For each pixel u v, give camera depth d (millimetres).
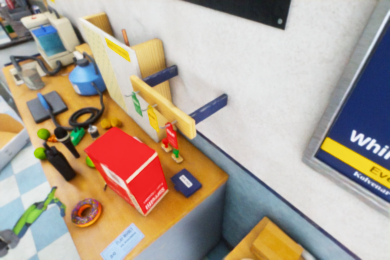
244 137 682
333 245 611
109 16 1022
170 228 815
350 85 345
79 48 1550
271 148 609
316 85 412
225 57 566
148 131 1051
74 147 961
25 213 667
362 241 519
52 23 1525
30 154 2179
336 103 377
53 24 1514
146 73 793
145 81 719
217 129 786
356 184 430
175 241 926
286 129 529
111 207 821
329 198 533
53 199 728
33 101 1299
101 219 790
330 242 615
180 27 647
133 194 668
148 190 732
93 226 773
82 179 917
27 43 2034
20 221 651
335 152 440
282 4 379
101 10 1061
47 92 1404
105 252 710
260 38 455
